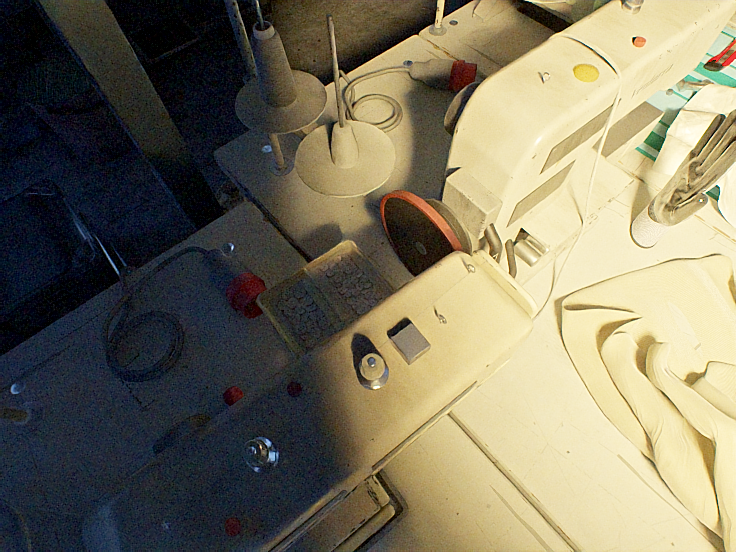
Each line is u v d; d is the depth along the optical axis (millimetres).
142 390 633
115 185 1840
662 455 519
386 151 576
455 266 370
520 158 445
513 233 608
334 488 297
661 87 570
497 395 618
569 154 513
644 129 704
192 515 286
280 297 548
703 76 922
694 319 661
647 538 532
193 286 712
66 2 591
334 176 557
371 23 2336
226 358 653
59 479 579
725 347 630
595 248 729
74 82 1651
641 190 784
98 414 618
